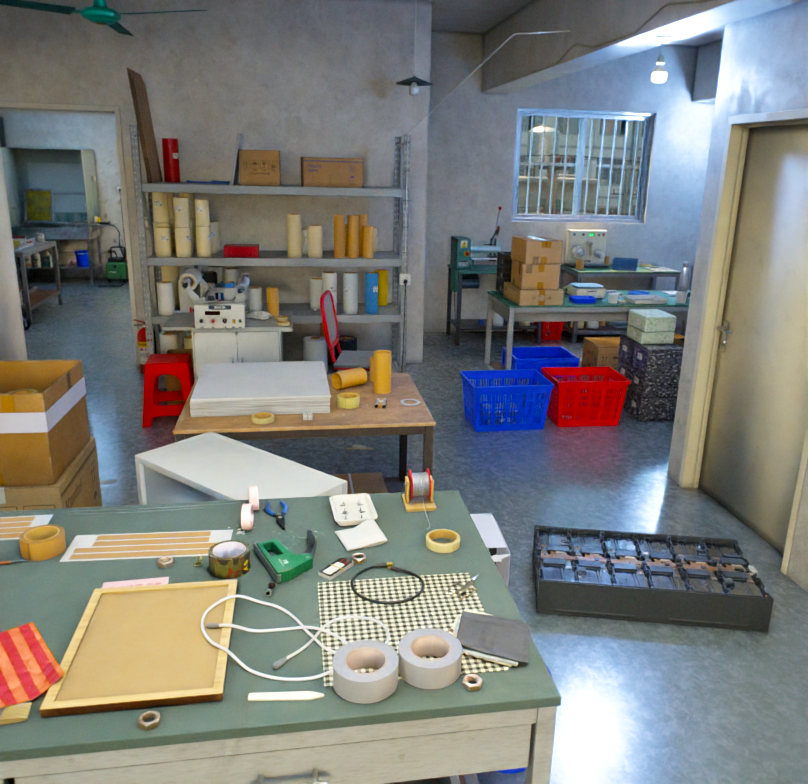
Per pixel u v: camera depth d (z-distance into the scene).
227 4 5.982
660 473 4.678
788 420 3.645
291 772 1.378
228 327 5.055
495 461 4.794
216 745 1.329
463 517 2.136
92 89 5.991
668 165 8.369
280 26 6.092
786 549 3.521
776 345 3.723
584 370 5.733
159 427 5.228
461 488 4.379
